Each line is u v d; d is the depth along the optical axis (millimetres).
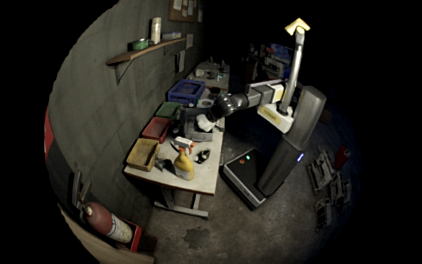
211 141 1018
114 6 212
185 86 1594
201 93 1481
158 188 1544
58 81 179
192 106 1240
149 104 1082
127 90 744
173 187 775
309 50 8559
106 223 280
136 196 1022
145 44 578
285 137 922
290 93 716
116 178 747
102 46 386
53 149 167
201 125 670
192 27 1588
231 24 5835
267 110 879
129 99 791
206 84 1723
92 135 511
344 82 4549
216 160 909
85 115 439
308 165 1847
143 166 762
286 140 905
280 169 1030
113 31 397
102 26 284
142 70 844
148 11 565
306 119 739
